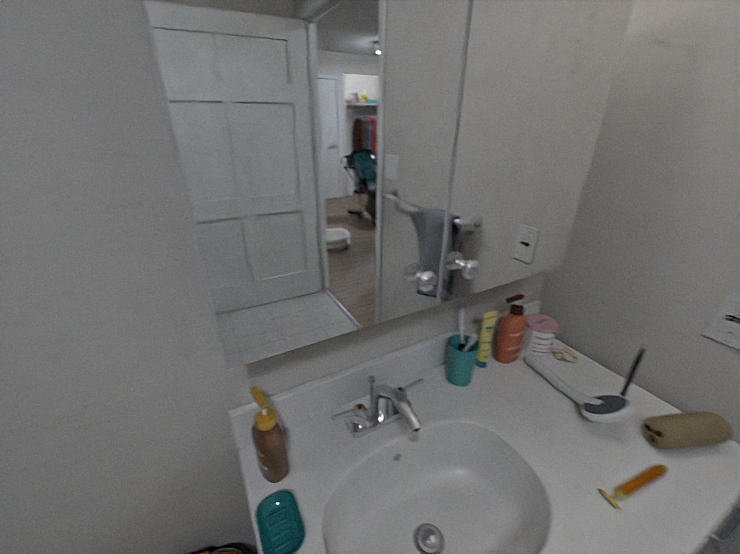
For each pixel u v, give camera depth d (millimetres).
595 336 907
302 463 633
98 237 437
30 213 397
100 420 528
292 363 668
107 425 536
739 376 668
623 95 744
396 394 627
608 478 608
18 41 343
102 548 618
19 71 351
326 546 542
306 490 587
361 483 657
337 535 609
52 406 487
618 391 801
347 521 639
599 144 805
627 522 542
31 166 382
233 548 733
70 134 388
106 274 457
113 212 435
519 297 825
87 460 542
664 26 662
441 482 734
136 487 604
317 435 688
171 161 445
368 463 654
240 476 715
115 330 489
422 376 846
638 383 836
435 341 833
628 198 775
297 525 527
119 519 612
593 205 845
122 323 490
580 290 918
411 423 588
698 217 674
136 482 600
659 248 742
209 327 557
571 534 526
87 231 430
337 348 711
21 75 353
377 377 778
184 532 698
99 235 437
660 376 790
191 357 561
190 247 496
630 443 673
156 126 423
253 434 582
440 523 665
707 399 720
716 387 703
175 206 467
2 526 517
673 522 542
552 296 997
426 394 791
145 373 534
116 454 562
